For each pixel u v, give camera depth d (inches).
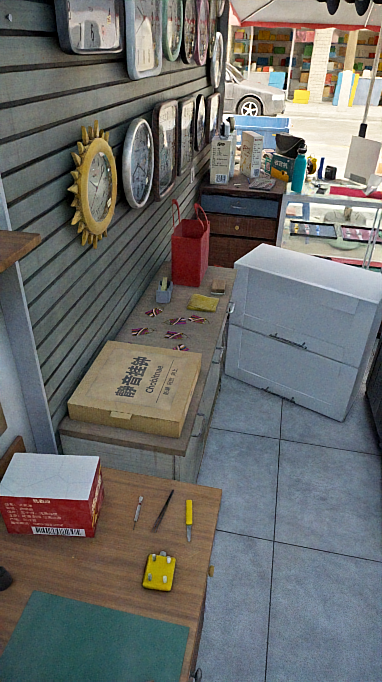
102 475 45.59
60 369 49.84
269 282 91.28
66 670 31.22
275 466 87.09
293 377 99.53
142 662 31.79
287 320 93.43
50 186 42.14
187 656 32.26
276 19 210.48
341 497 81.46
